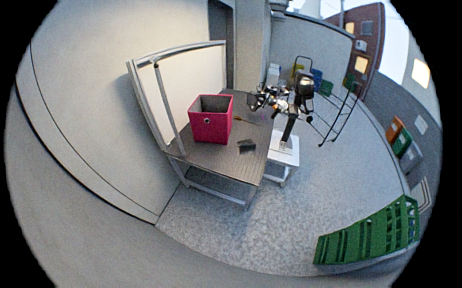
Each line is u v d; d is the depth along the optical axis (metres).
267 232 1.065
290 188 1.390
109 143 0.565
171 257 0.460
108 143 0.558
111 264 0.126
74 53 0.179
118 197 0.661
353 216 0.931
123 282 0.096
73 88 0.261
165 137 0.937
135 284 0.115
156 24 0.531
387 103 1.911
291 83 0.911
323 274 0.564
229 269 0.660
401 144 1.082
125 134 0.670
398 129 1.238
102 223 0.291
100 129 0.487
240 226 1.136
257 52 1.900
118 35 0.354
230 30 1.635
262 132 1.052
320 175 1.462
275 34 3.112
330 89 3.210
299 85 0.645
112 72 0.445
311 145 1.862
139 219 0.930
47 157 0.164
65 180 0.244
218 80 1.497
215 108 1.051
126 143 0.693
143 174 0.898
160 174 1.112
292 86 0.916
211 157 0.887
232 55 1.990
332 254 0.547
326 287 0.229
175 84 0.856
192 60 0.922
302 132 2.091
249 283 0.415
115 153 0.620
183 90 0.967
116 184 0.648
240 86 2.553
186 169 1.582
